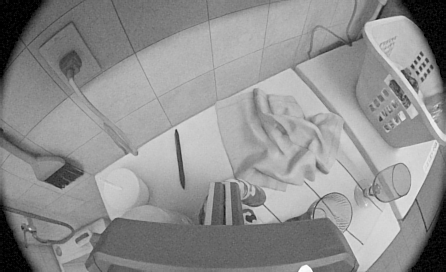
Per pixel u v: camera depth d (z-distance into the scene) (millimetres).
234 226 77
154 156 467
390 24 369
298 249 63
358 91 485
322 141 414
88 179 563
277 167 427
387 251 1003
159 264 58
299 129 413
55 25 181
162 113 528
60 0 154
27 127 271
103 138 464
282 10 414
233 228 76
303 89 521
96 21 228
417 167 417
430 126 239
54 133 340
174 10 295
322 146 416
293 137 425
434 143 439
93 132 425
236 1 339
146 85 414
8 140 228
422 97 511
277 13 417
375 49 304
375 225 375
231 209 107
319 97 538
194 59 429
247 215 396
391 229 363
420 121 279
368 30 325
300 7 427
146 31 303
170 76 433
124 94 397
